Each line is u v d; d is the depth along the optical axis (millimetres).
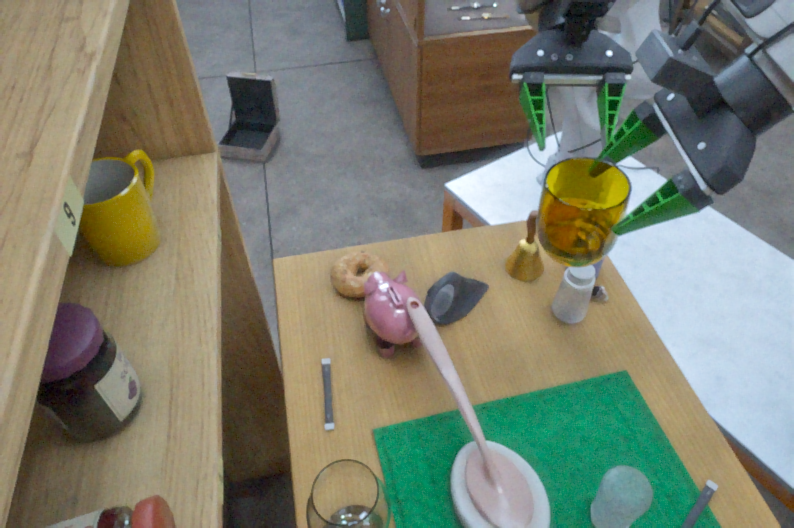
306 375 829
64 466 492
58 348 440
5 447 192
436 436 760
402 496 708
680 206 471
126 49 670
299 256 988
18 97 324
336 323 891
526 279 944
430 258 983
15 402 202
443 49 2016
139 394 519
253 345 1115
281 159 2454
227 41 3172
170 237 678
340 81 2879
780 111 439
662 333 1115
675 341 1102
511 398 797
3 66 348
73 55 356
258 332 1090
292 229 2164
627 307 908
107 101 709
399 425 771
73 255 659
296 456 748
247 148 2408
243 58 3043
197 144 778
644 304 1163
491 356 848
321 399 803
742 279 1206
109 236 610
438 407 793
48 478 485
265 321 1072
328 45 3132
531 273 940
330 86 2847
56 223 257
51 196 266
